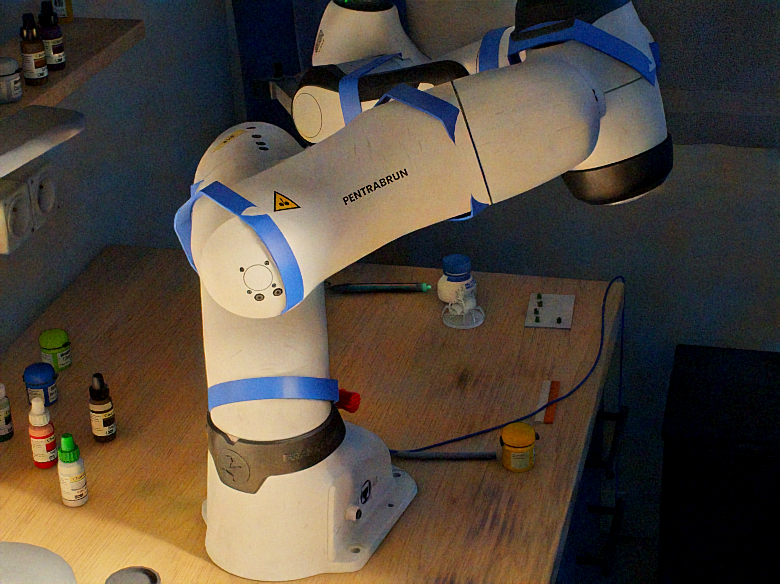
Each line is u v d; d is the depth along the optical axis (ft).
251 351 4.393
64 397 5.696
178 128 7.742
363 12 5.639
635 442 8.828
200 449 5.338
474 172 4.180
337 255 4.148
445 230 8.534
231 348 4.412
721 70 7.567
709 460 7.370
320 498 4.586
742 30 7.434
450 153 4.160
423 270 6.588
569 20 4.306
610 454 5.817
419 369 5.803
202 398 5.657
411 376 5.757
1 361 5.965
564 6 4.336
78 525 4.945
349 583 4.625
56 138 4.139
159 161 7.533
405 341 6.010
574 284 6.419
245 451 4.499
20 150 4.009
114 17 6.892
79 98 6.608
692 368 7.788
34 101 5.281
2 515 5.010
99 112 6.816
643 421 8.757
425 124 4.175
